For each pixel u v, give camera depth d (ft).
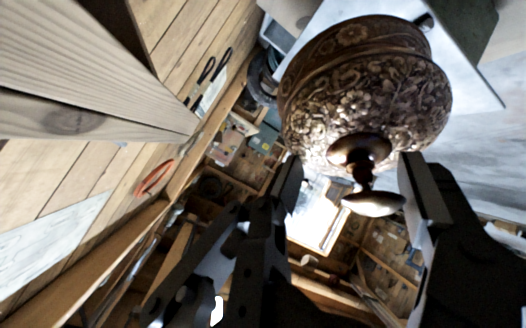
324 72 0.240
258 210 0.244
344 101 0.220
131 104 0.422
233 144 10.319
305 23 1.271
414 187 0.178
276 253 0.203
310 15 1.194
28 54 0.198
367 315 14.312
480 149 4.743
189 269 0.213
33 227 1.232
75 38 0.233
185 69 2.064
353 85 0.211
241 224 0.263
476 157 5.111
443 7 0.603
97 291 3.830
